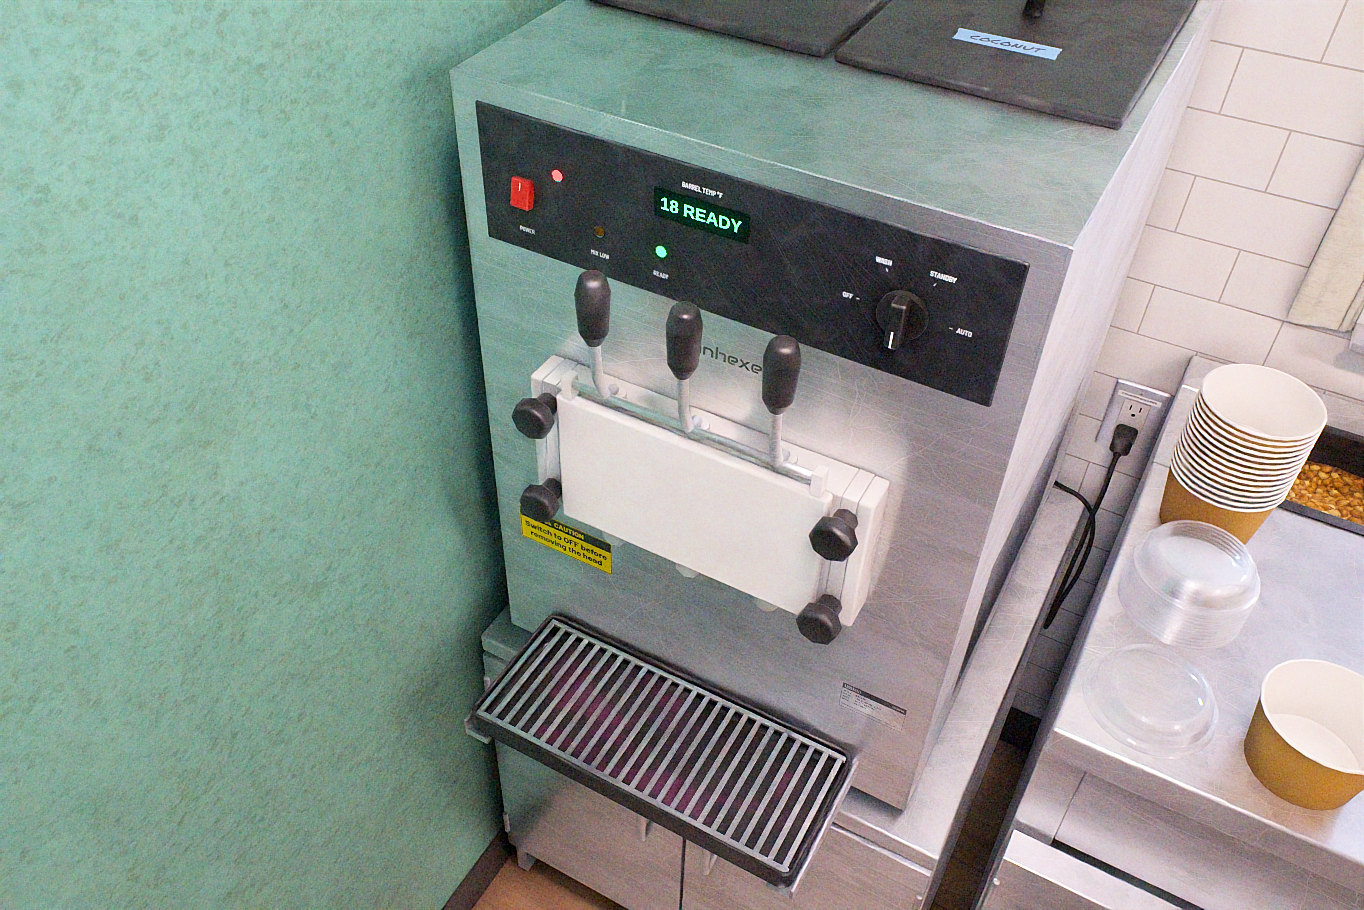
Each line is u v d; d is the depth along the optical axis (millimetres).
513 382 1153
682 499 1048
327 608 1203
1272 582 1198
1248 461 1130
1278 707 1060
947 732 1395
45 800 946
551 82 939
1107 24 1028
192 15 806
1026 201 818
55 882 991
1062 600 1794
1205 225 1384
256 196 916
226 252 908
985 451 913
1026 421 913
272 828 1259
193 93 829
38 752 920
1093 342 1310
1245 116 1292
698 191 897
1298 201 1318
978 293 828
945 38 998
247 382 980
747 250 907
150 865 1096
